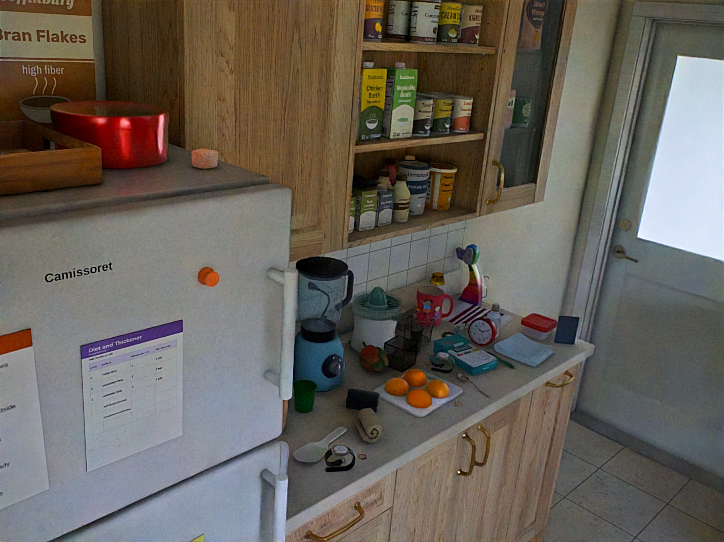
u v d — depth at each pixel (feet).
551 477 8.589
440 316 8.174
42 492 3.120
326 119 5.316
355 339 7.353
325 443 5.751
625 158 10.793
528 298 10.875
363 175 7.253
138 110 3.845
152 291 3.218
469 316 8.521
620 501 10.132
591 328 11.855
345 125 5.456
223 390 3.722
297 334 6.588
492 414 6.919
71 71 4.220
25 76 4.064
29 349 2.869
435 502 6.621
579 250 11.437
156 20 4.433
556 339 7.977
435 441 6.039
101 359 3.125
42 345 2.912
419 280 8.597
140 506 3.572
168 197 3.372
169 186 3.426
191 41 4.304
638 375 11.479
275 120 4.956
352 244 5.933
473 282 8.805
